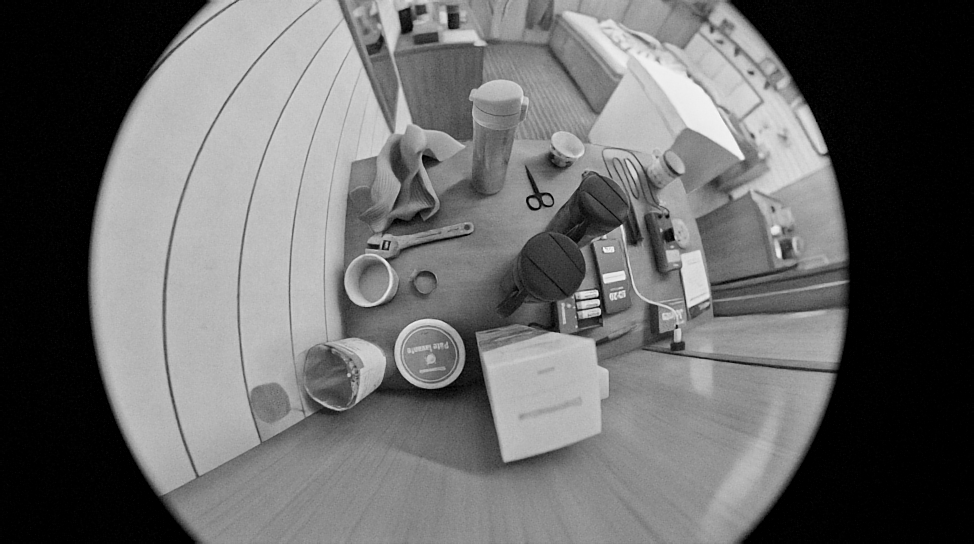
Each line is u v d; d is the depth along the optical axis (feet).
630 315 1.297
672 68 3.213
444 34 2.389
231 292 0.484
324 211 1.135
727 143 1.779
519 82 5.251
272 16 0.306
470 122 4.269
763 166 2.622
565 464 0.413
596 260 1.324
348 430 0.672
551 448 0.406
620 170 1.471
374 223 1.317
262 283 0.644
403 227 1.384
